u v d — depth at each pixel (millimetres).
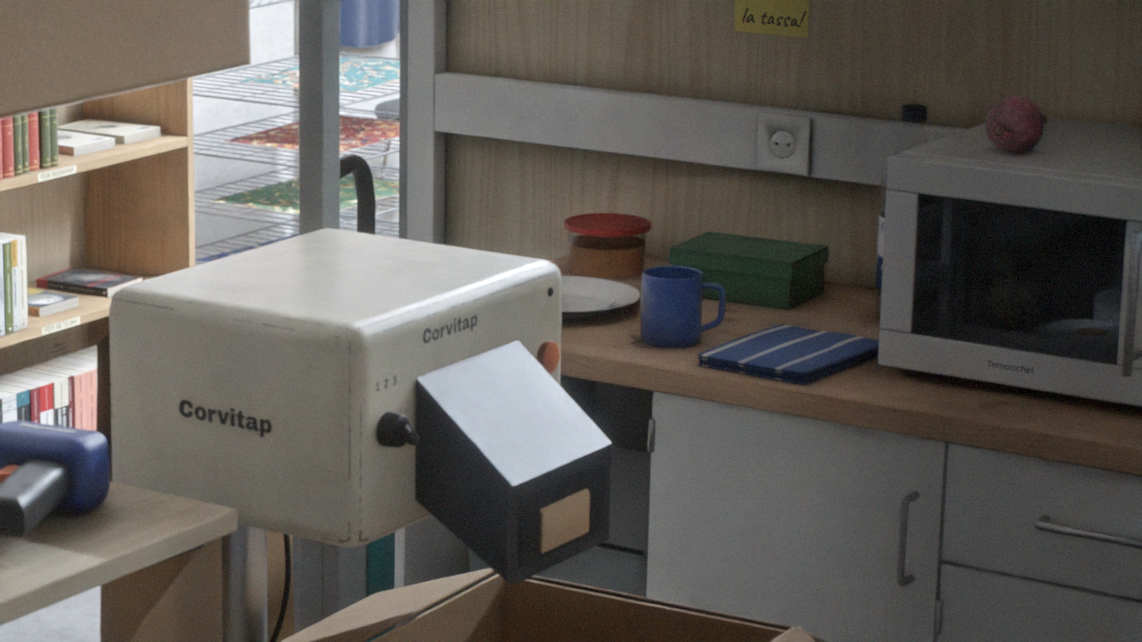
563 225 4735
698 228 4585
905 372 3964
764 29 4440
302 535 2660
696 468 4019
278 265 2808
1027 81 4202
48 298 6443
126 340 2730
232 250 6960
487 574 2893
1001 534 3762
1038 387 3813
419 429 2655
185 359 2692
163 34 2462
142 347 2720
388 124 7020
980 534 3781
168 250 6671
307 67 2996
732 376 3957
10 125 6130
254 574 2909
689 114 4507
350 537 2626
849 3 4346
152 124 6619
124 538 2486
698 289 4091
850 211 4419
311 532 2649
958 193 3822
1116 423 3716
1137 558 3655
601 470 2723
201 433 2700
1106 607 3694
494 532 2629
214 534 2540
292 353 2615
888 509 3853
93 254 6810
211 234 7203
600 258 4491
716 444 3991
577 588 2877
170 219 6647
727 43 4484
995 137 3861
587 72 4646
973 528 3785
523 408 2699
